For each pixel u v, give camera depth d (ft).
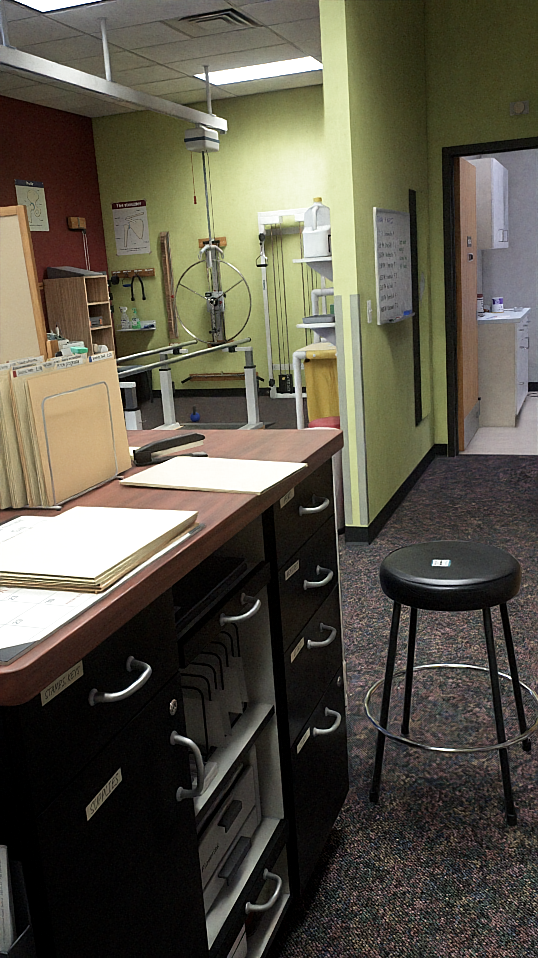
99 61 24.491
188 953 4.505
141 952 4.023
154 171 32.680
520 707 8.390
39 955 3.388
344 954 6.197
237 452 6.260
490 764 8.364
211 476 5.480
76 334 30.385
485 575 7.290
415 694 9.805
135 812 3.945
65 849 3.417
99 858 3.659
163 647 4.176
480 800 7.826
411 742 7.467
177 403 33.102
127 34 21.979
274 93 30.452
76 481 5.287
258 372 33.250
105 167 33.318
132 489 5.393
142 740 3.995
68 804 3.431
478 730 8.974
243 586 5.180
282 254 31.361
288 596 5.905
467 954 6.119
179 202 32.645
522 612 11.808
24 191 29.228
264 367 33.116
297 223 31.311
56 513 4.961
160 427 26.730
